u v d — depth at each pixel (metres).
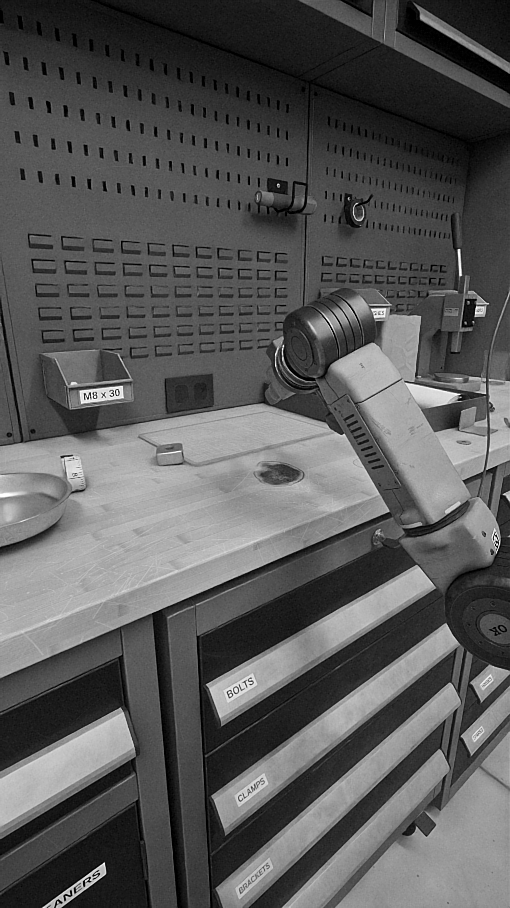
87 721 0.424
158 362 0.939
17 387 0.791
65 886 0.455
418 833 1.081
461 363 1.542
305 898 0.751
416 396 0.983
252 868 0.636
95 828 0.463
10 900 0.420
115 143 0.793
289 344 0.465
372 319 0.438
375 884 0.986
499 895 0.968
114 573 0.426
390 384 0.431
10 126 0.699
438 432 0.878
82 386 0.712
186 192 0.890
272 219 1.024
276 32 0.817
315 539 0.543
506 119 1.209
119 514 0.543
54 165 0.746
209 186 0.915
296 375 0.513
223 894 0.608
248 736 0.577
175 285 0.922
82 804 0.447
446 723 0.982
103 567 0.435
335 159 1.090
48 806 0.386
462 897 0.965
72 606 0.380
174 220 0.889
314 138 1.040
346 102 1.070
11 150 0.707
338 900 0.861
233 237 0.975
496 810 1.129
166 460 0.699
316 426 0.906
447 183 1.365
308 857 0.750
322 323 0.423
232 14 0.766
